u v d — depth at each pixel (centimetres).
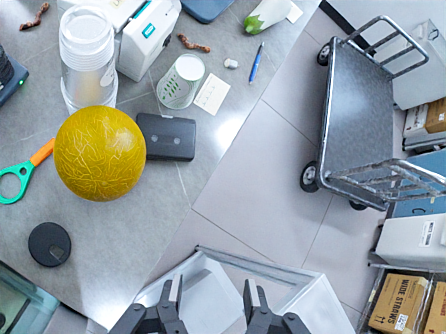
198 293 115.3
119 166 38.2
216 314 116.4
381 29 209.9
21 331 53.5
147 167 52.8
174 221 52.9
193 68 48.9
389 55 201.9
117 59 49.3
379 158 173.0
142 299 114.5
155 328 16.8
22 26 45.7
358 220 194.1
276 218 166.5
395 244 170.0
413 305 143.5
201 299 115.3
